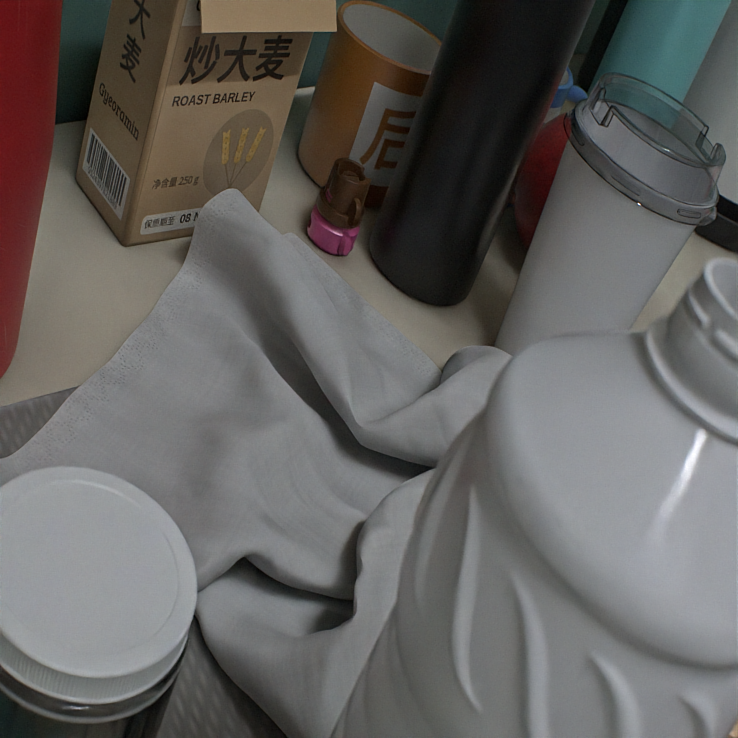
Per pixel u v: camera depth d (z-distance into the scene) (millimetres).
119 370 535
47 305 553
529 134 627
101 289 577
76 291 569
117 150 595
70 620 314
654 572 202
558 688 216
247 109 606
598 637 209
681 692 212
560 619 212
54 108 449
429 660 237
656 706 213
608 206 572
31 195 448
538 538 210
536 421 219
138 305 580
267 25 555
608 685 210
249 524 450
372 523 485
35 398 505
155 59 554
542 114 624
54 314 550
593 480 209
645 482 206
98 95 600
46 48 417
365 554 456
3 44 393
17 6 390
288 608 470
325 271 665
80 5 637
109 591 326
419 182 649
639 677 210
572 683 214
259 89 602
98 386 522
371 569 451
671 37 814
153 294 591
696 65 834
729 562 205
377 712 265
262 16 551
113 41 580
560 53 598
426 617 238
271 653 421
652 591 202
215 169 618
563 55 601
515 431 220
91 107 607
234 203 590
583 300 604
